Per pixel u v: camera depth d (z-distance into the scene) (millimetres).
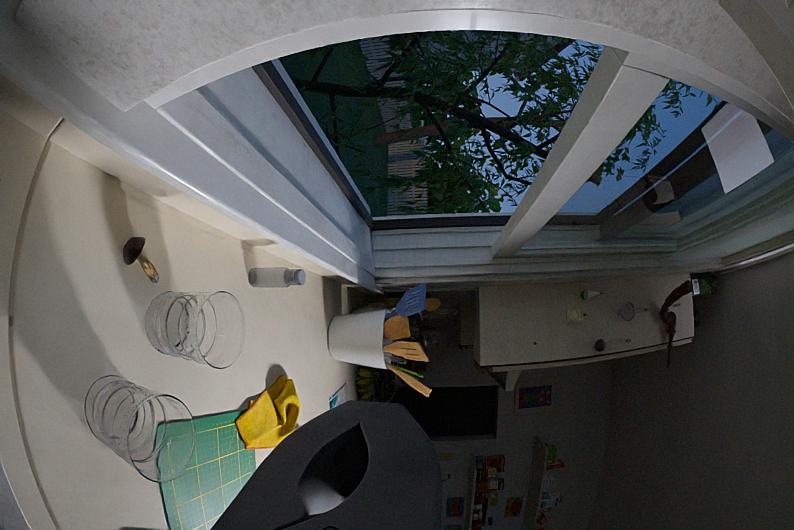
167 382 264
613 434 1727
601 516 1463
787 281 398
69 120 88
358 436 112
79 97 85
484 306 1014
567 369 2023
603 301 944
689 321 845
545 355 942
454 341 2215
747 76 59
